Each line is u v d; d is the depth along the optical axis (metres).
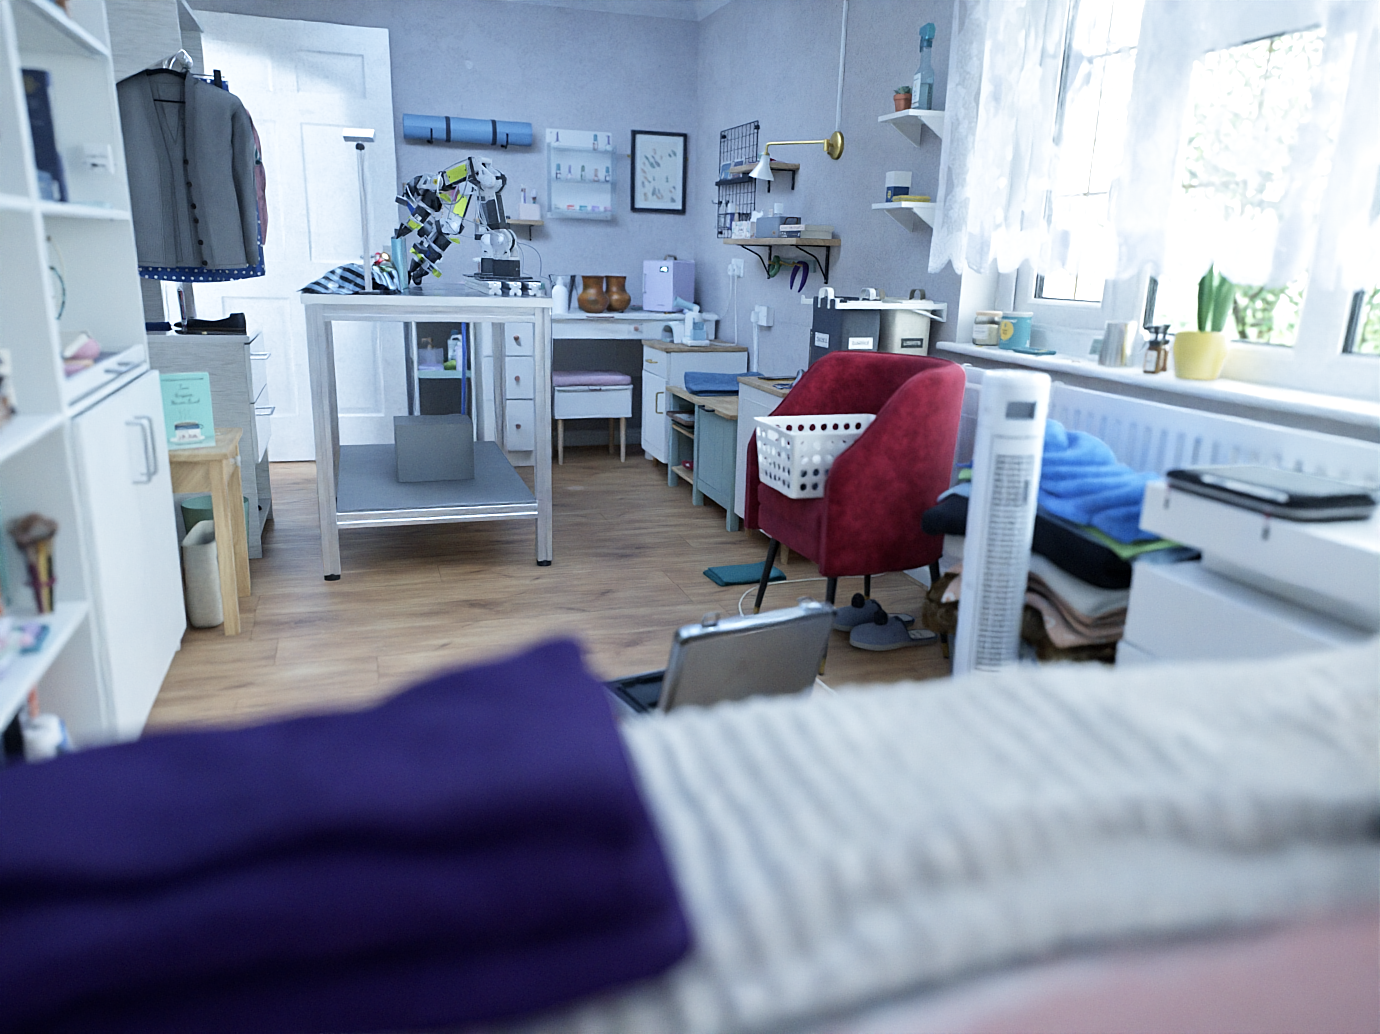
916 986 0.668
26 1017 0.515
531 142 5.096
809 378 2.944
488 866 0.580
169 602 2.534
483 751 0.662
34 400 1.791
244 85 4.625
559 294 4.956
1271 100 2.022
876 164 3.608
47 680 1.910
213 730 0.814
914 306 3.186
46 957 0.520
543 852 0.588
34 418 1.745
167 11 3.074
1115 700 1.005
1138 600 1.919
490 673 0.771
